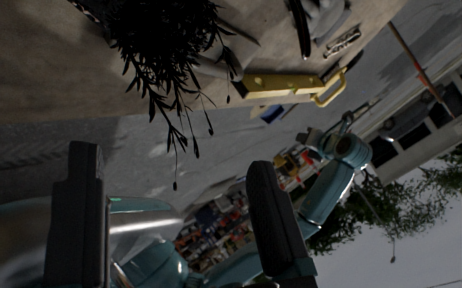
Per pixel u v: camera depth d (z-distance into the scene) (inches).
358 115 374.83
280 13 19.64
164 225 22.60
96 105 16.39
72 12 11.18
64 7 10.85
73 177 4.13
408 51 93.47
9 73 11.73
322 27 23.03
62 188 3.96
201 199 192.32
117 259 20.29
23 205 13.03
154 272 24.60
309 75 33.60
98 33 12.62
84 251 3.71
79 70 13.67
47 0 10.30
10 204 12.99
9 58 11.22
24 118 14.11
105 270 4.49
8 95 12.54
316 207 23.92
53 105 14.51
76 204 3.93
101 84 15.27
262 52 22.65
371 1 26.83
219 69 16.38
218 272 26.62
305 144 26.35
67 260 3.54
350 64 99.15
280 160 232.58
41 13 10.54
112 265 20.65
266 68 25.45
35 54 11.71
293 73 30.28
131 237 18.34
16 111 13.48
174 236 27.21
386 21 34.08
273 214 5.59
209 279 26.64
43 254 12.54
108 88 15.83
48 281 3.35
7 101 12.75
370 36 35.19
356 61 97.70
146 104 19.21
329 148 24.17
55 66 12.72
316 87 33.43
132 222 18.20
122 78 15.83
